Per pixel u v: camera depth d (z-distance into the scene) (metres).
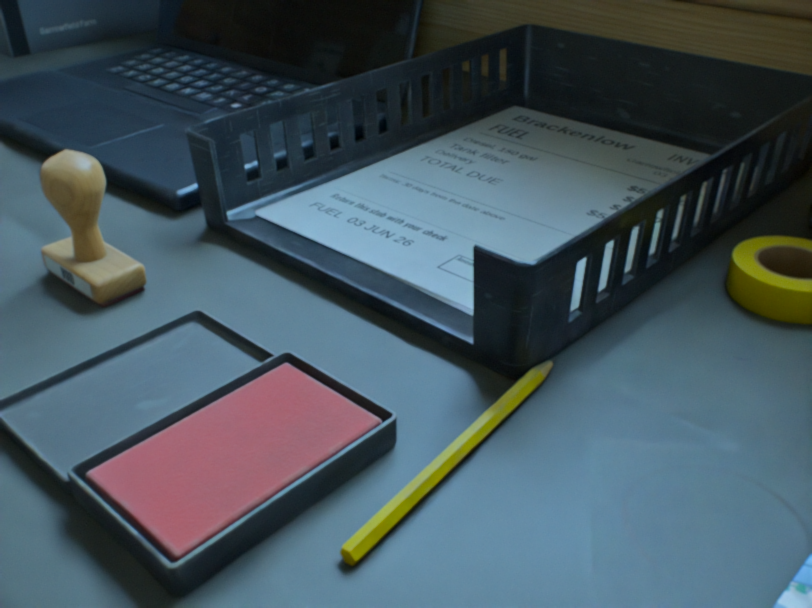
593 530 0.316
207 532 0.299
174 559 0.291
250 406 0.359
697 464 0.346
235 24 0.792
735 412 0.374
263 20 0.769
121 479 0.322
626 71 0.668
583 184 0.575
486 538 0.313
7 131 0.664
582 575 0.298
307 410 0.356
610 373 0.400
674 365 0.405
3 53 0.886
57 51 0.900
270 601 0.290
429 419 0.372
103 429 0.365
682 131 0.653
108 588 0.296
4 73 0.831
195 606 0.289
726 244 0.510
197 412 0.356
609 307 0.434
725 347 0.417
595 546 0.309
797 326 0.433
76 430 0.364
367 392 0.389
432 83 0.650
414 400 0.384
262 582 0.297
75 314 0.450
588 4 0.714
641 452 0.352
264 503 0.307
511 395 0.374
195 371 0.400
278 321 0.442
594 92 0.694
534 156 0.619
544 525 0.318
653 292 0.463
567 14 0.732
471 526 0.318
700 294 0.461
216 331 0.428
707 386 0.390
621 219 0.403
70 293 0.469
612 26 0.707
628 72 0.667
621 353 0.414
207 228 0.537
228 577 0.299
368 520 0.321
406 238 0.509
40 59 0.873
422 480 0.328
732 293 0.455
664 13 0.672
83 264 0.462
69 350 0.422
